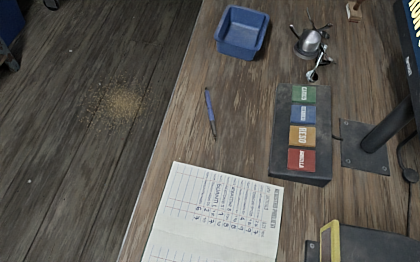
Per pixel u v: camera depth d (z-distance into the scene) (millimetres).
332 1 913
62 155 1565
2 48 1658
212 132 630
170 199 539
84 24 2066
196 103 672
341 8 899
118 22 2106
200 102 675
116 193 1489
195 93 686
